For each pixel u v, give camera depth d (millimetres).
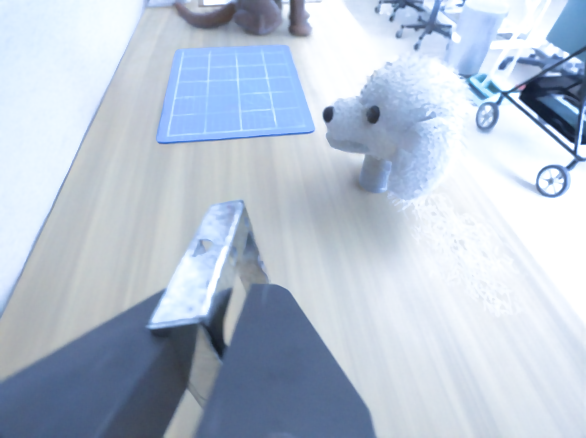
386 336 252
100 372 72
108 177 365
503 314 265
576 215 1304
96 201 340
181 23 681
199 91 491
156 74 529
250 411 61
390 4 3033
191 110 456
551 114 1338
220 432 57
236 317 260
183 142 410
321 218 330
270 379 70
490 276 289
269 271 288
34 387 68
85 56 444
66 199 341
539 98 1388
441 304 270
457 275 289
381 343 248
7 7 304
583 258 1166
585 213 1312
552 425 215
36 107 330
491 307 269
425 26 2374
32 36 336
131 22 645
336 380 70
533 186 1413
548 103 1350
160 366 80
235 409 62
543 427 214
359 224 326
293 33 639
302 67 556
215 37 635
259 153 398
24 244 294
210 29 662
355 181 368
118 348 81
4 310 265
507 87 1829
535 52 2181
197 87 499
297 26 629
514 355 244
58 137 363
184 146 405
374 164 327
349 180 369
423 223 329
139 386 70
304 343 83
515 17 2859
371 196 353
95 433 57
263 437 56
